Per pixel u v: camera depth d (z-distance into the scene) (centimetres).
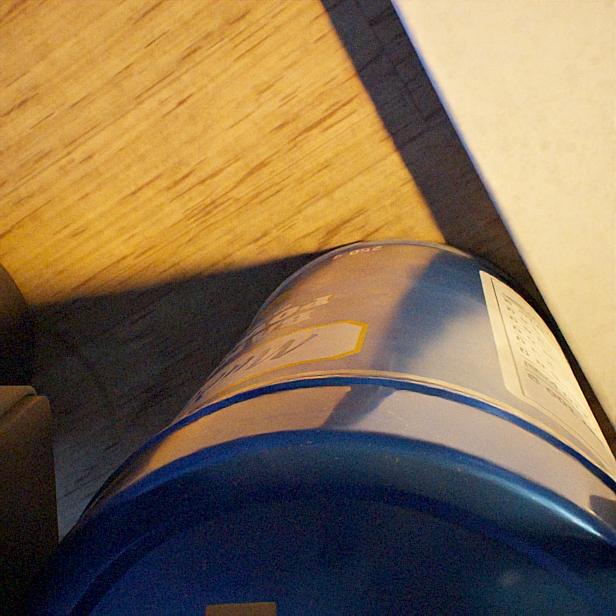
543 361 14.9
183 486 9.3
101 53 21.2
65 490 24.2
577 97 18.2
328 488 9.1
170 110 21.3
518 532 8.8
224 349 22.6
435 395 10.3
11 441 10.6
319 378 10.5
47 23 21.2
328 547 9.3
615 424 19.7
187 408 13.1
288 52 20.5
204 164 21.5
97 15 21.0
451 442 9.0
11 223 22.6
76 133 21.8
